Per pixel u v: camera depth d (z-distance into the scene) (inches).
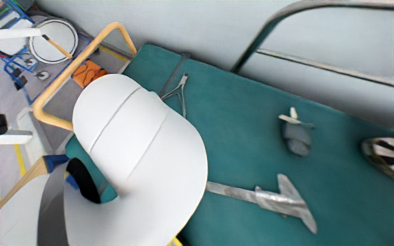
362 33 10.78
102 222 2.60
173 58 19.84
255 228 9.39
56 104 52.46
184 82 16.70
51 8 75.72
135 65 21.51
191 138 2.99
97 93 3.56
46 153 34.19
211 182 11.29
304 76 16.21
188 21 21.01
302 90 17.75
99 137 3.11
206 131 13.48
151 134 2.88
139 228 2.14
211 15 17.81
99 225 2.55
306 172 10.02
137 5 25.91
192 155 2.72
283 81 18.51
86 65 48.30
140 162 2.66
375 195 8.61
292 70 16.57
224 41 19.62
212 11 17.30
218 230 9.86
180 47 27.44
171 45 28.92
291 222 9.06
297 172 10.16
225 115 13.72
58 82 15.91
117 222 2.40
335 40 12.08
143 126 2.99
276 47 15.71
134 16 29.42
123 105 3.32
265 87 13.99
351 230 8.23
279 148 11.17
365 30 10.56
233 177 11.10
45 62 57.60
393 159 8.60
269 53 12.97
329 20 11.38
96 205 3.47
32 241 2.16
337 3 7.95
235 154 11.84
